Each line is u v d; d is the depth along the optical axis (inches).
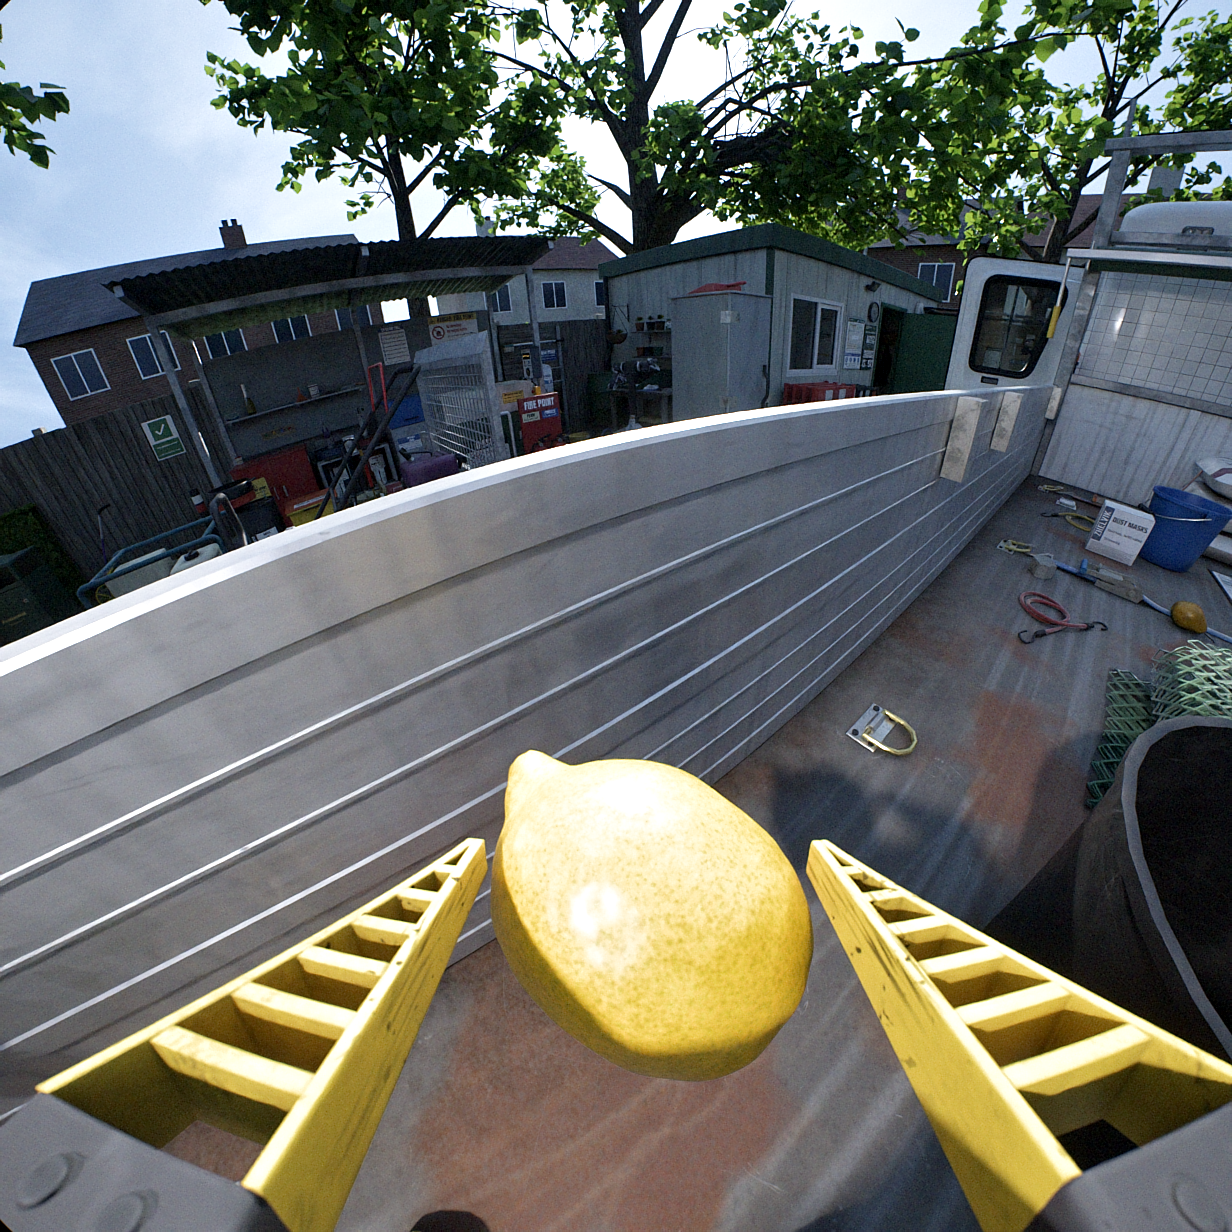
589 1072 10.15
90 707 3.98
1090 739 18.08
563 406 225.47
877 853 15.47
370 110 98.71
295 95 85.83
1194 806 8.22
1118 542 33.78
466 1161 8.00
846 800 17.74
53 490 100.97
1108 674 21.77
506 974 12.69
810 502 13.44
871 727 20.36
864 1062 9.61
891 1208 6.49
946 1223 5.95
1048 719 19.68
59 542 107.61
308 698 6.26
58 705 3.69
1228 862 7.62
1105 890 6.01
